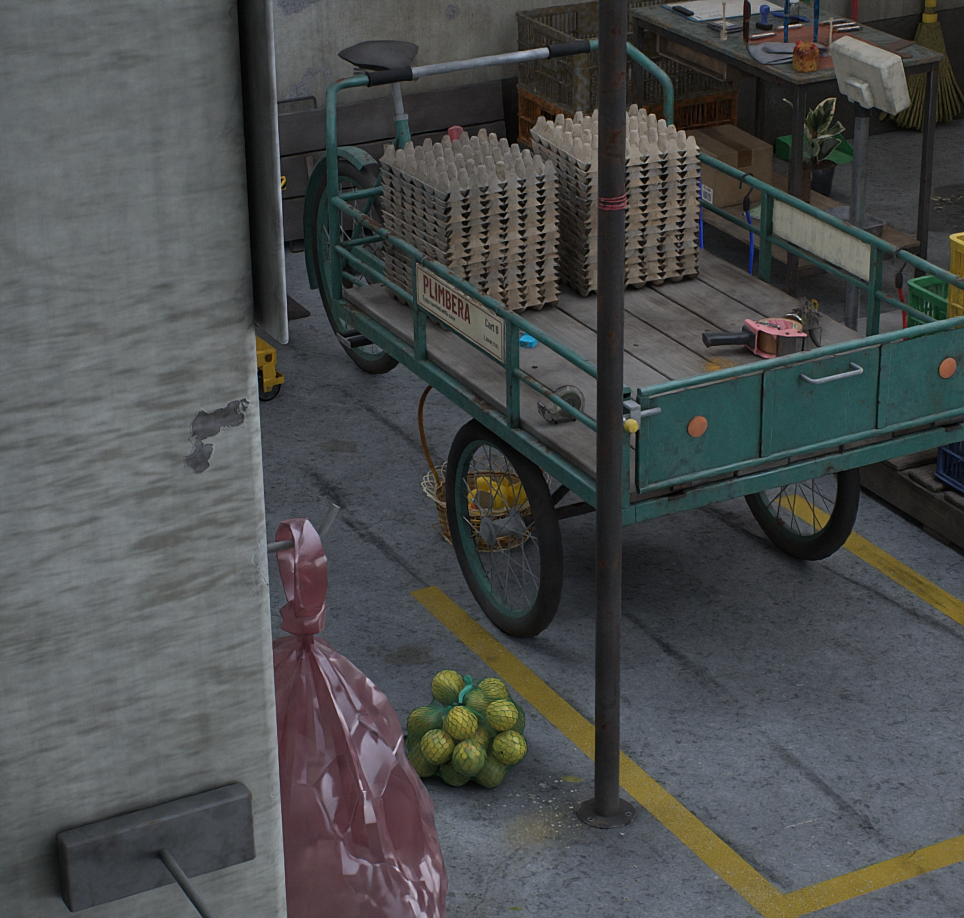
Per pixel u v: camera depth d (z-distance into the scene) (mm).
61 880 1225
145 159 1114
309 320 7298
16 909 1226
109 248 1121
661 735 5117
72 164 1098
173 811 1234
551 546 5225
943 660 5393
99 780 1222
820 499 6143
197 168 1128
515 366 5067
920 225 7183
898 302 5391
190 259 1143
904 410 5015
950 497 5851
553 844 4752
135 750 1225
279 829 1288
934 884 4617
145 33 1092
